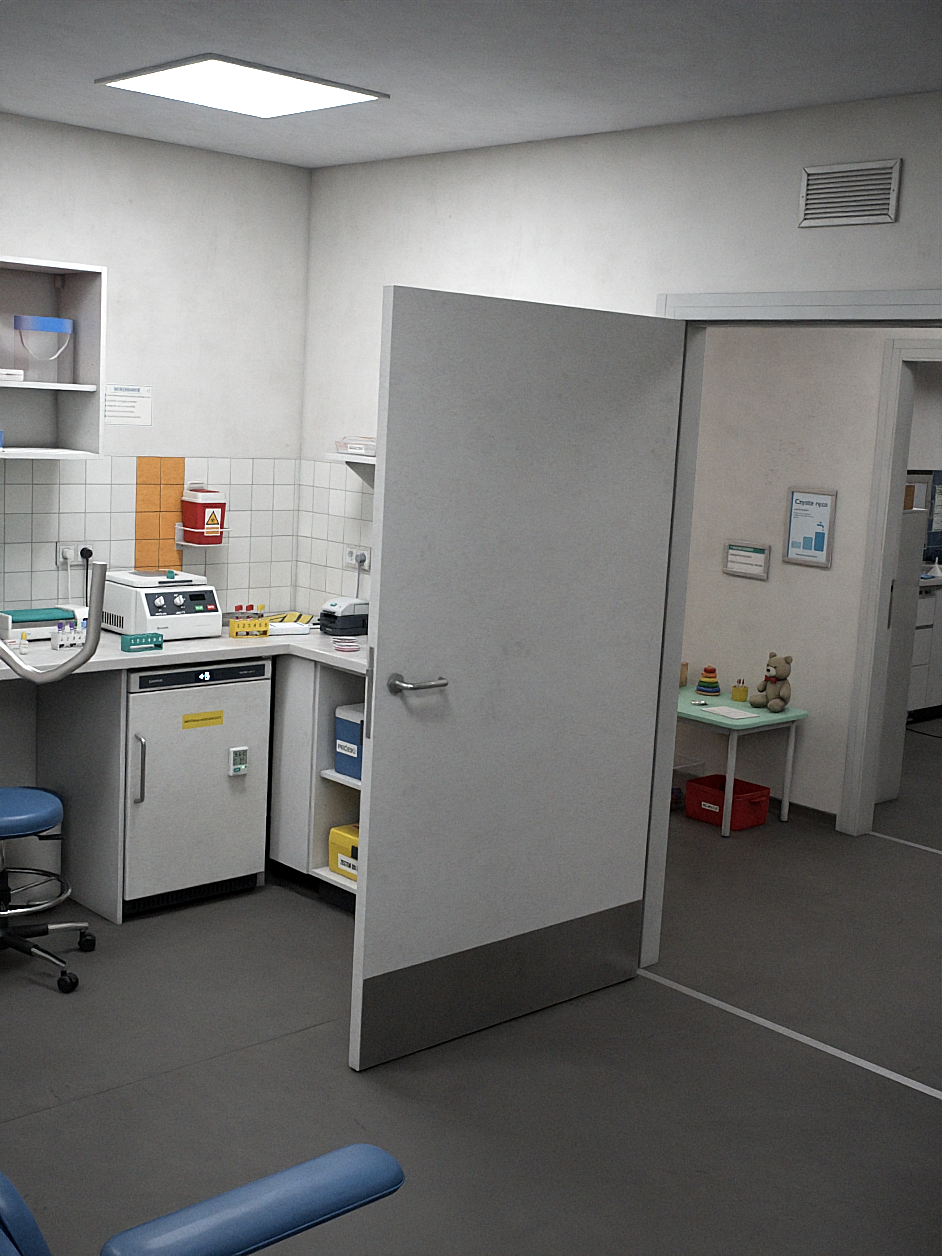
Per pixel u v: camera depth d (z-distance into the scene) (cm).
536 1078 392.5
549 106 421.5
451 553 384.9
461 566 388.0
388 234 533.7
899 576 679.3
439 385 373.6
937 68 351.5
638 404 426.1
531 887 425.4
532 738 416.4
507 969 423.4
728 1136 366.7
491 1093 382.6
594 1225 323.5
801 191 404.7
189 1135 352.7
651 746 453.4
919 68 352.5
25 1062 385.5
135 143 512.9
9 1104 362.9
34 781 522.6
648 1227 323.9
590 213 462.7
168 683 484.4
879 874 586.2
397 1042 397.6
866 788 638.1
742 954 491.0
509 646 404.6
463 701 395.8
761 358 659.4
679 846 609.1
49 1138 347.7
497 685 403.7
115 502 527.3
